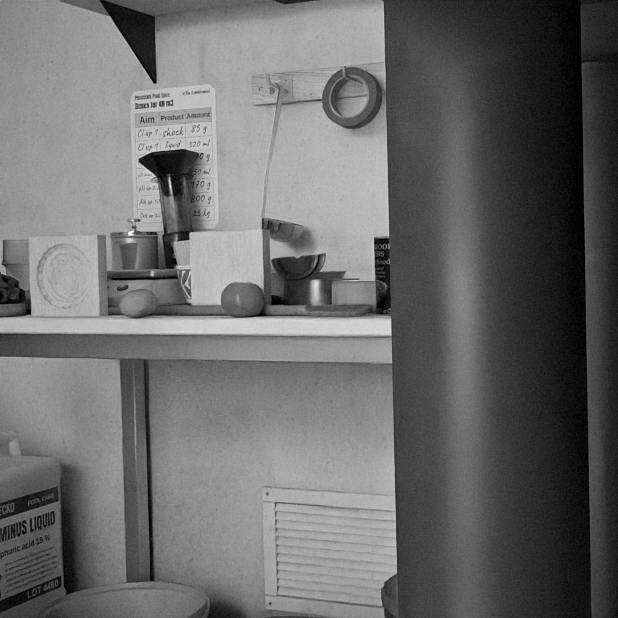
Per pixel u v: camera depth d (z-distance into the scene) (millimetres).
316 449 2182
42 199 2428
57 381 2430
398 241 206
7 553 2183
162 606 2125
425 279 199
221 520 2276
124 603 2128
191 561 2308
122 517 2374
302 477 2197
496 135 194
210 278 1737
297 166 2176
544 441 197
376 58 2101
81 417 2408
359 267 2131
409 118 200
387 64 208
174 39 2278
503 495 196
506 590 196
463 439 196
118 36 2333
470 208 195
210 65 2246
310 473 2189
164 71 2290
